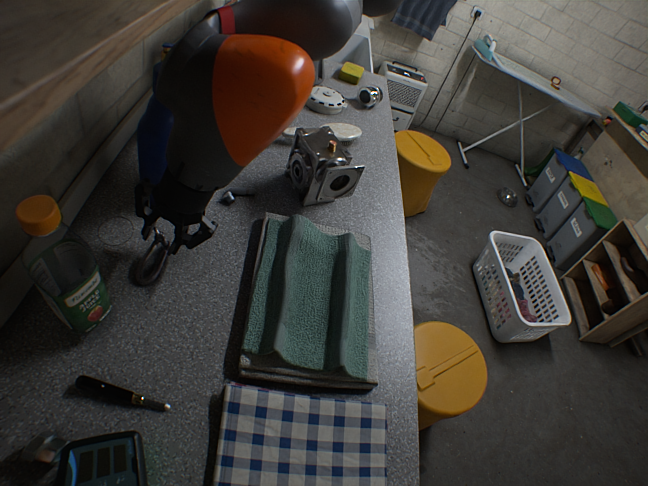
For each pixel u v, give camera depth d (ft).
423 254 6.781
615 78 8.074
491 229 7.924
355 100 3.618
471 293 6.509
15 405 1.230
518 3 7.036
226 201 2.288
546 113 9.171
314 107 3.233
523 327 5.431
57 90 0.483
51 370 1.343
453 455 4.448
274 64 1.087
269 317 1.750
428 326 4.166
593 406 5.570
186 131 1.219
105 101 1.947
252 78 1.081
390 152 3.168
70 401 1.295
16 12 0.545
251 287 1.874
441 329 4.188
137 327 1.614
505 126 9.674
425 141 6.846
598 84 8.256
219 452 1.335
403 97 8.407
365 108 3.564
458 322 6.000
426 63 8.516
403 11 7.133
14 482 1.109
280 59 1.097
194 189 1.488
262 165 2.594
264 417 1.489
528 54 7.952
